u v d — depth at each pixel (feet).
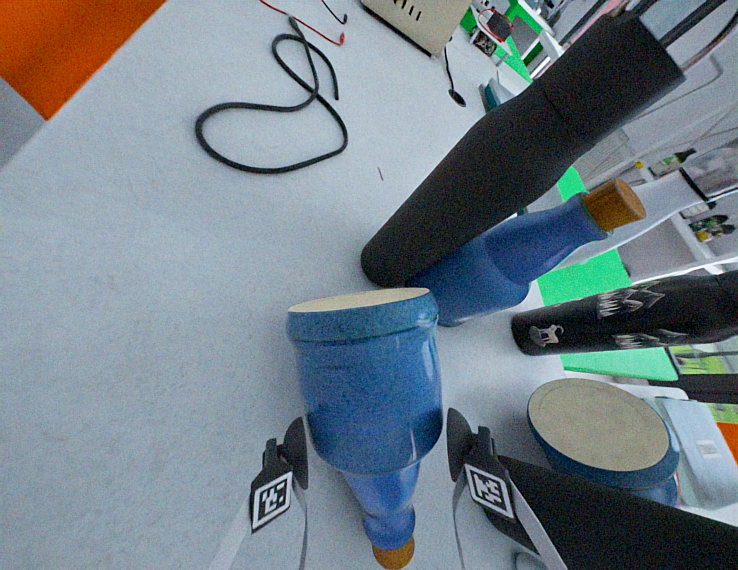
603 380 6.148
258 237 0.857
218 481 0.579
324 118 1.268
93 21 1.245
